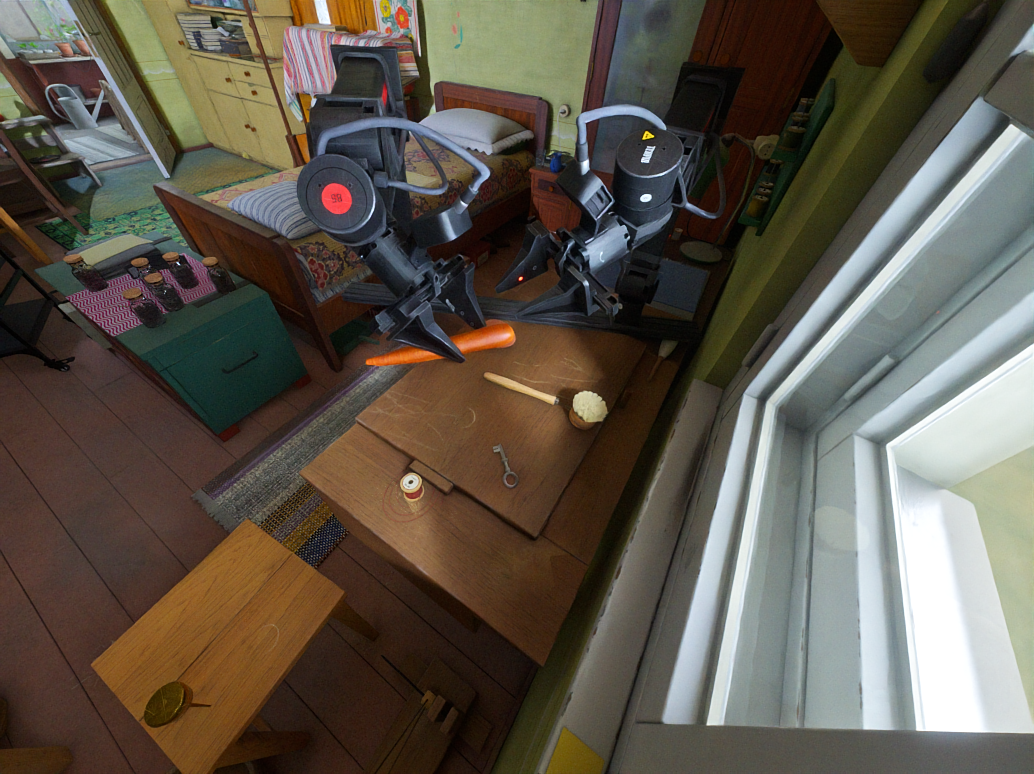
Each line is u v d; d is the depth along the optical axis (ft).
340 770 2.895
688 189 1.522
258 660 2.196
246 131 11.480
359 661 3.365
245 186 5.991
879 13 1.166
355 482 1.923
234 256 5.342
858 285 1.011
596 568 2.518
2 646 3.336
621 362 2.546
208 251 5.808
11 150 7.173
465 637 3.522
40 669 3.237
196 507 4.278
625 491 3.446
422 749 2.821
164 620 2.312
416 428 2.099
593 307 1.347
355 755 2.953
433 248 6.541
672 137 1.146
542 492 1.860
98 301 4.234
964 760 0.261
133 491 4.379
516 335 2.702
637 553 1.224
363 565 3.923
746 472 1.155
